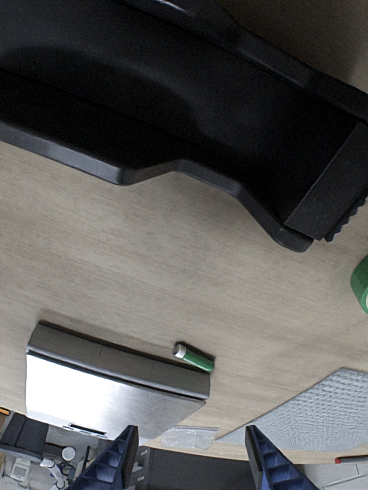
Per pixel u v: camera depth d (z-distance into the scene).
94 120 0.093
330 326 0.208
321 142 0.085
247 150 0.118
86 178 0.143
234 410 0.318
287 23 0.095
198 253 0.170
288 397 0.291
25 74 0.102
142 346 0.238
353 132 0.071
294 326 0.210
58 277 0.191
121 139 0.089
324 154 0.081
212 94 0.105
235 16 0.095
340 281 0.178
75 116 0.089
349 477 0.913
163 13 0.066
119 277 0.187
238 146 0.117
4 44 0.094
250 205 0.105
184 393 0.236
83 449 3.747
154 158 0.088
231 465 1.325
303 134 0.098
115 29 0.091
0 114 0.070
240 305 0.197
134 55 0.097
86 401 0.254
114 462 0.112
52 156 0.075
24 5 0.085
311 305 0.194
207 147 0.118
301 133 0.100
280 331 0.214
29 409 0.305
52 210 0.157
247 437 0.125
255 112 0.108
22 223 0.164
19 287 0.201
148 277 0.185
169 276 0.183
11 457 4.919
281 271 0.175
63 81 0.104
